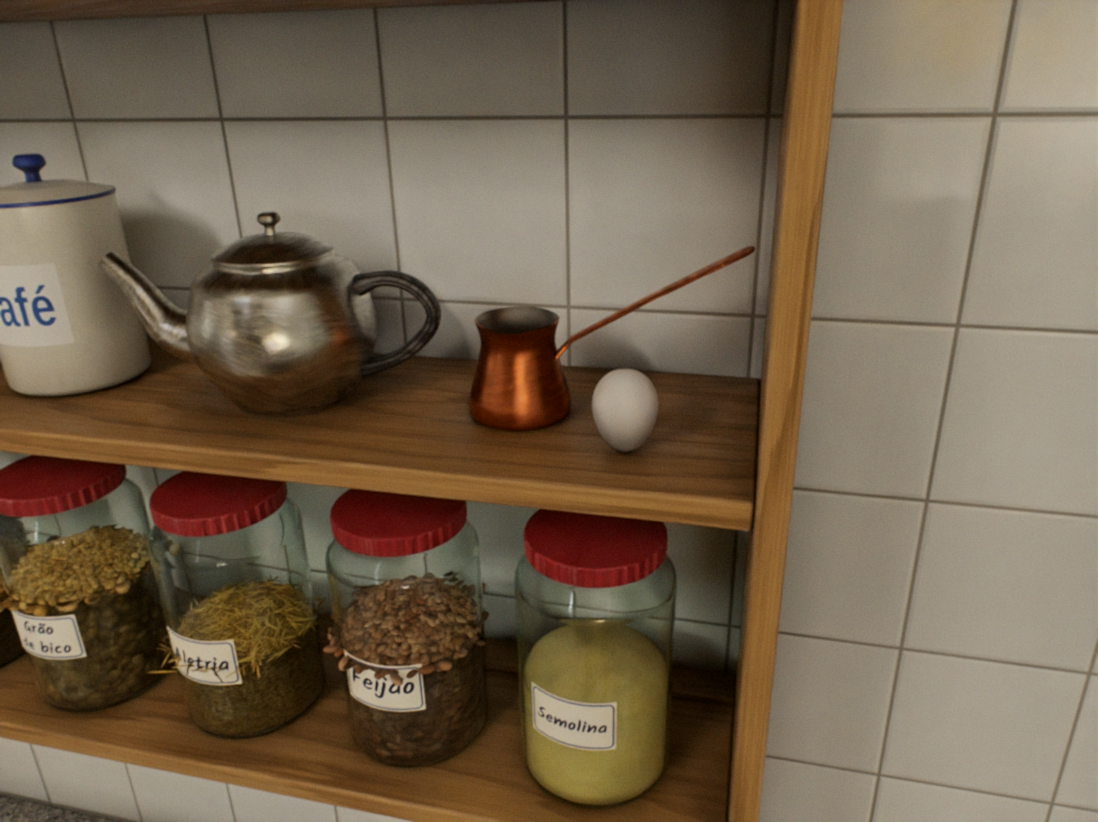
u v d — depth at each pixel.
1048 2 0.536
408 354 0.629
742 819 0.573
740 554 0.744
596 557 0.583
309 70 0.671
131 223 0.767
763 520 0.482
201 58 0.689
